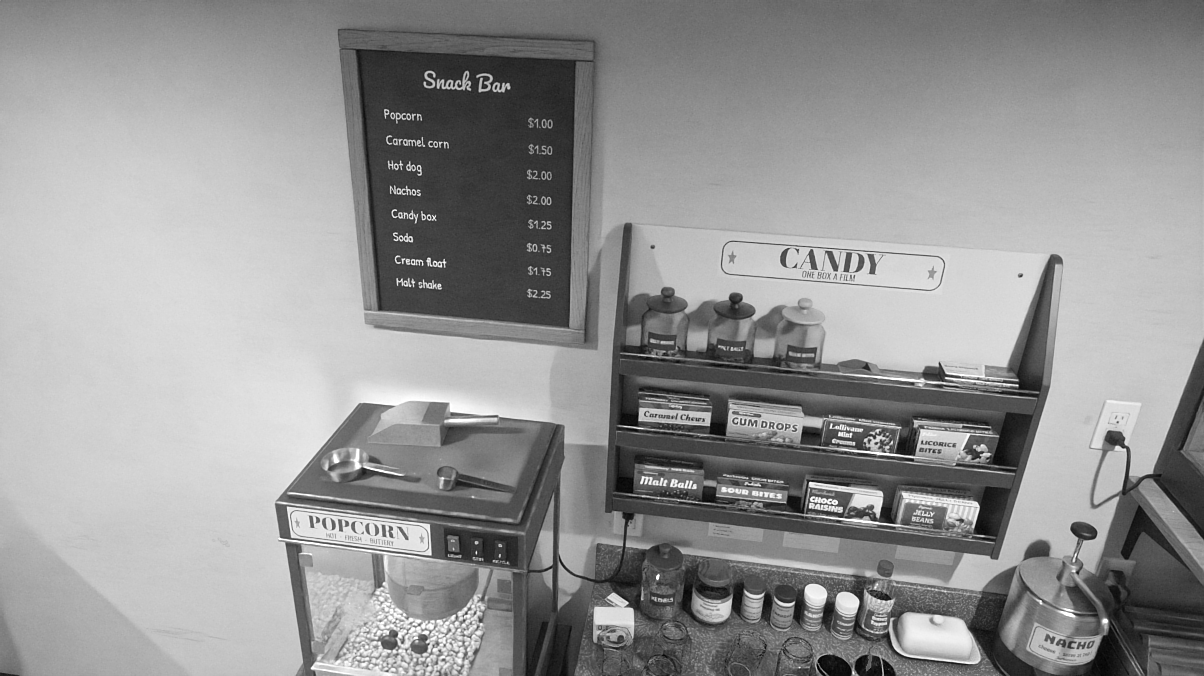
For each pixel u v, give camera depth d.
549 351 1.799
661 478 1.773
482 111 1.591
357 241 1.734
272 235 1.785
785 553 1.923
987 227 1.548
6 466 2.188
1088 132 1.455
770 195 1.585
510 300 1.748
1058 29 1.396
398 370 1.878
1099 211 1.506
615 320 1.627
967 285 1.589
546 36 1.527
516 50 1.523
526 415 1.876
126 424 2.066
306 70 1.623
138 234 1.835
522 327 1.758
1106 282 1.557
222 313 1.887
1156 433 1.664
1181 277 1.532
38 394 2.069
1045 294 1.549
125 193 1.797
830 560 1.912
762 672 1.766
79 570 2.310
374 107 1.620
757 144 1.549
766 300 1.664
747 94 1.515
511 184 1.642
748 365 1.602
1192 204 1.478
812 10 1.441
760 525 1.750
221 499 2.122
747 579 1.887
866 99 1.488
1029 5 1.388
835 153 1.535
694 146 1.569
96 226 1.843
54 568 2.322
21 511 2.249
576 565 2.034
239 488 2.097
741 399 1.719
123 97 1.706
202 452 2.067
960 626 1.827
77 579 2.327
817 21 1.447
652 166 1.597
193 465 2.089
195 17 1.614
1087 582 1.703
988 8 1.399
